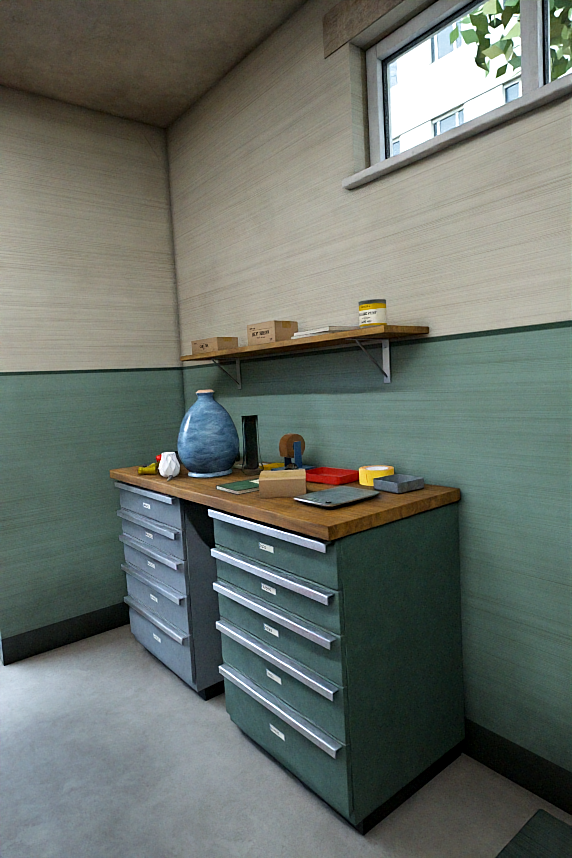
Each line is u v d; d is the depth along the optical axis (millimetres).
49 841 1518
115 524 2845
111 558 2836
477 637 1694
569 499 1431
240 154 2440
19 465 2544
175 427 3048
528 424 1501
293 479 1690
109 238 2783
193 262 2857
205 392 2168
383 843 1451
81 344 2709
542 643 1528
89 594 2768
